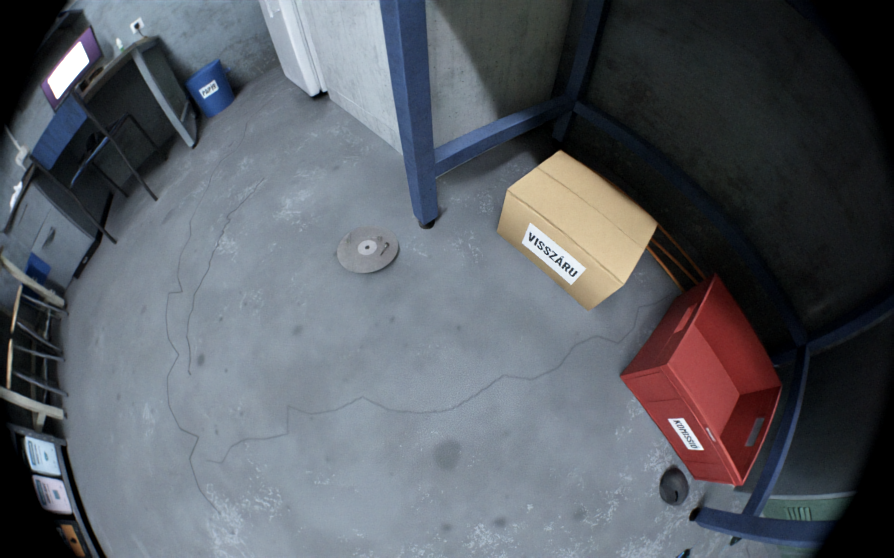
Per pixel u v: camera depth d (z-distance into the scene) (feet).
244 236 2.276
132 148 3.064
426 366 1.756
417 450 1.507
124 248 2.344
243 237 2.272
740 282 1.767
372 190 2.458
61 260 1.561
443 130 2.070
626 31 1.406
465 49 1.527
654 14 1.086
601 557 1.031
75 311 1.810
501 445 1.512
